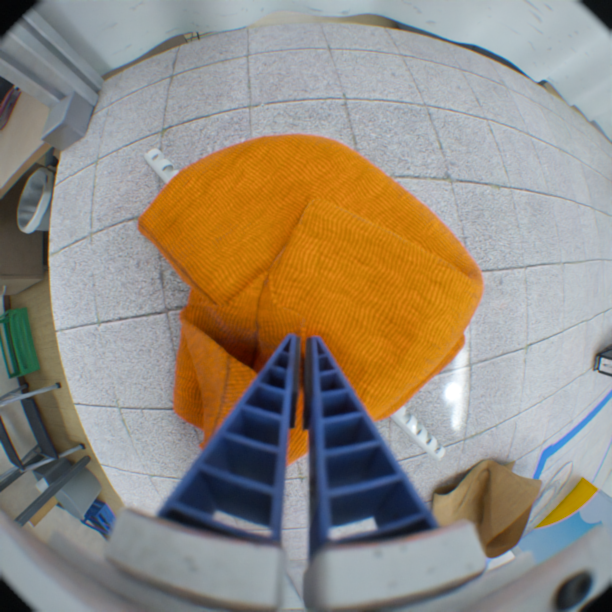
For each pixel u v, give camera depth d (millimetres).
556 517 174
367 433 53
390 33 125
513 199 143
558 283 151
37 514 444
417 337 100
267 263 114
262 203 123
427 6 88
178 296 140
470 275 104
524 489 114
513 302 149
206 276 108
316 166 115
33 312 877
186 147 131
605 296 157
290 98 131
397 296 101
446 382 151
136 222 134
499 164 140
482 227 144
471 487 158
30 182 533
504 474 136
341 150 113
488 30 93
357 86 132
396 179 139
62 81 65
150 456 148
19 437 682
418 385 138
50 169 752
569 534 115
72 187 127
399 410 140
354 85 132
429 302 98
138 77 120
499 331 150
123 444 146
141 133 128
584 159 142
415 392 138
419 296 99
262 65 127
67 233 131
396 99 134
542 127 137
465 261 111
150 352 142
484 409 155
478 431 157
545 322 153
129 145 128
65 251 132
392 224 118
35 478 659
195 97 127
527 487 115
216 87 128
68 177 126
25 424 785
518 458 165
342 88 132
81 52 65
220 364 95
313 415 59
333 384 75
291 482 153
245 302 105
